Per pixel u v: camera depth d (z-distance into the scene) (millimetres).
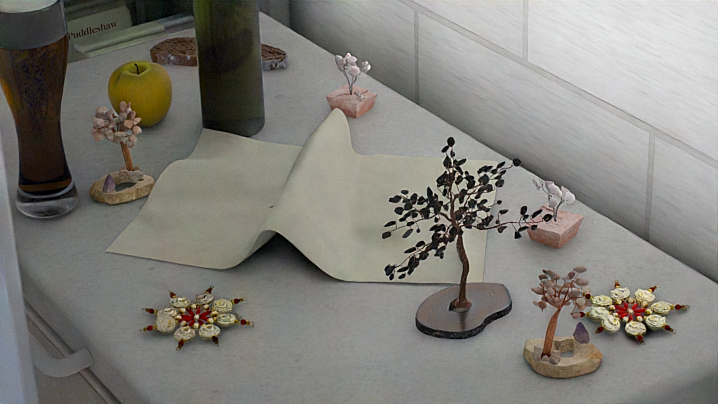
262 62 2164
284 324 1634
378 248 1755
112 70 2186
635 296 1642
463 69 2162
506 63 2078
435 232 1602
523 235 1774
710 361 1554
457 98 2191
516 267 1716
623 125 1915
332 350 1591
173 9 2856
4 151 1986
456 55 2167
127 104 1853
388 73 2320
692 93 1800
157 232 1797
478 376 1545
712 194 1814
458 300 1635
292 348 1596
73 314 1667
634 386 1520
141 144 1993
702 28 1760
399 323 1630
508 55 2070
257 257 1751
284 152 1940
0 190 478
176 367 1572
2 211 480
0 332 486
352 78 2041
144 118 2005
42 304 1732
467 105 2175
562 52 1977
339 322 1635
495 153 1946
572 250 1743
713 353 1562
